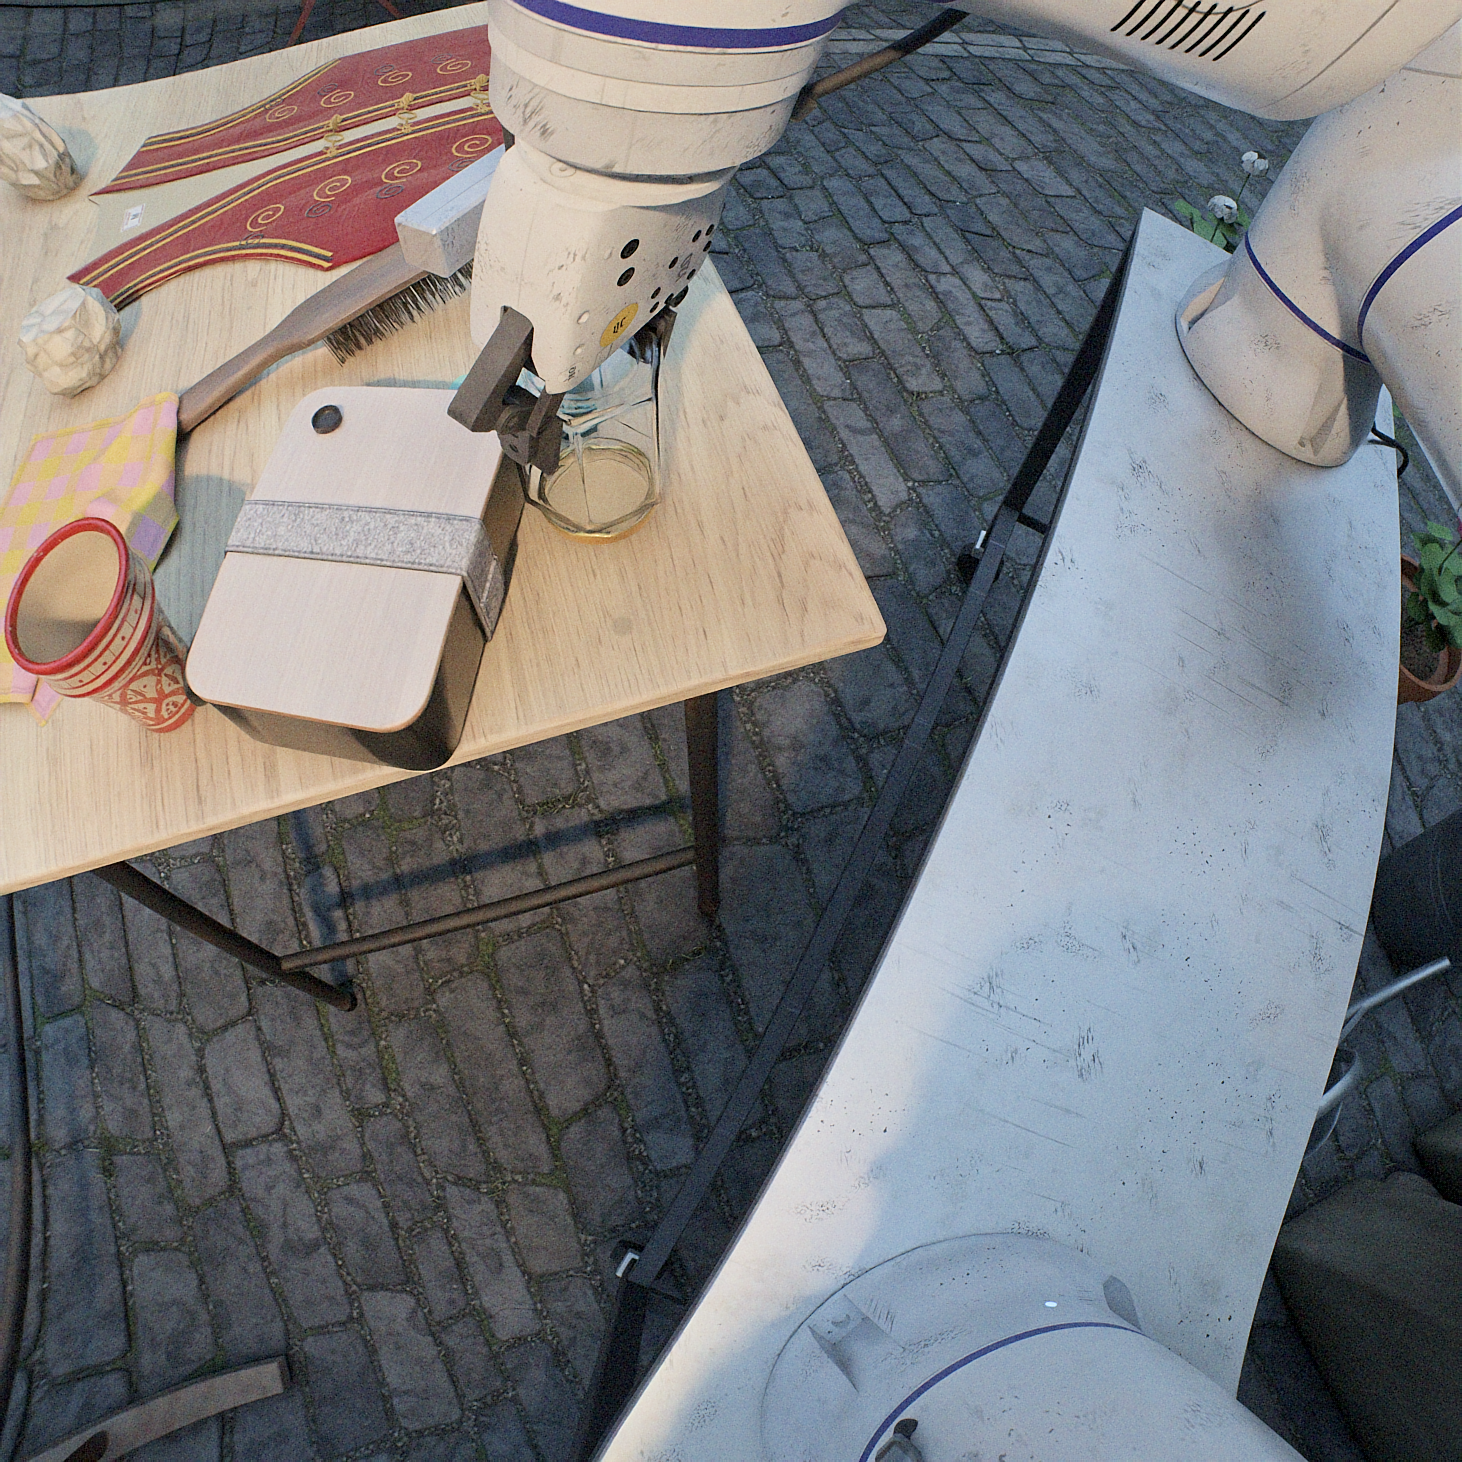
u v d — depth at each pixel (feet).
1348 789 1.467
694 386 1.635
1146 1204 1.166
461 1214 3.098
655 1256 2.522
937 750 3.974
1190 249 2.122
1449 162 1.107
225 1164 3.066
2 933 2.843
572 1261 3.046
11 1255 2.376
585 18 0.501
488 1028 3.421
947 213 5.561
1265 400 1.723
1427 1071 3.343
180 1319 2.752
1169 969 1.331
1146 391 1.837
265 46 6.914
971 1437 0.626
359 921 3.572
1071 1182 1.189
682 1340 1.081
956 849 1.407
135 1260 2.832
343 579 1.205
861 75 0.737
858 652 4.139
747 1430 1.014
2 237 1.917
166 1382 2.661
